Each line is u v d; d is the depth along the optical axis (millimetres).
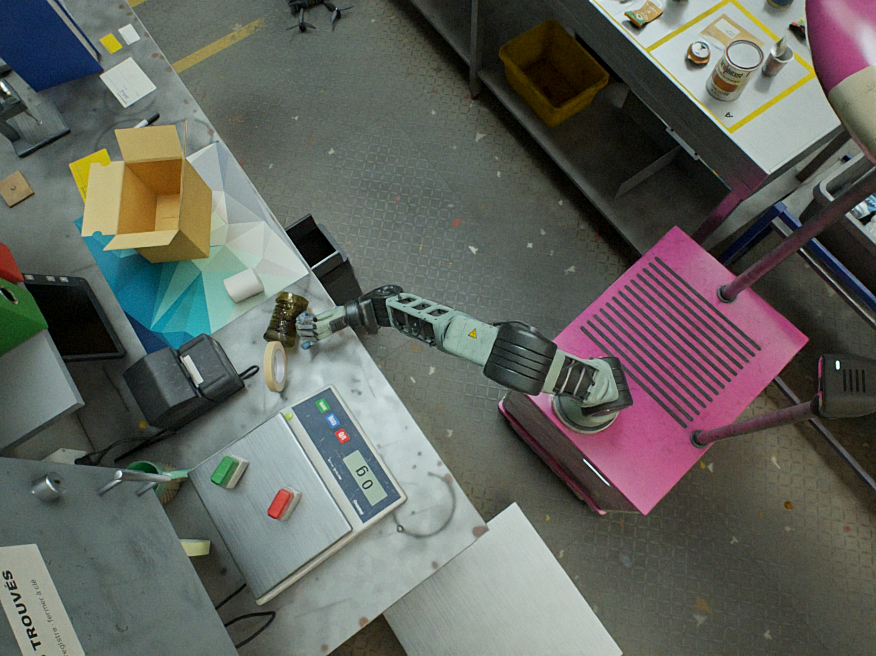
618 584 2002
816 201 1529
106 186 1308
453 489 1246
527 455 2145
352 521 1147
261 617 1171
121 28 1663
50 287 1285
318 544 1111
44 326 838
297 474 1153
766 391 2210
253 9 2844
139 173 1380
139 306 1388
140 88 1594
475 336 1023
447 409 2203
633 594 1992
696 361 1613
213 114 2648
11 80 1609
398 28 2795
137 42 1646
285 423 1187
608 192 2290
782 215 1605
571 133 2380
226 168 1508
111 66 1620
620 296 1679
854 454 2132
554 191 2499
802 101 1578
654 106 1621
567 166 2330
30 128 1538
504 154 2561
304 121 2630
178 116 1564
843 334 2278
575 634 1875
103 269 1420
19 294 827
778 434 2158
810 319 2300
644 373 1604
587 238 2425
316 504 1135
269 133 2612
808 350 2259
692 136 1562
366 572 1196
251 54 2756
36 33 1451
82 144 1538
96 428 1297
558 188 2503
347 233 2446
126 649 593
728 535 2048
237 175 1501
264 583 1090
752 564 2017
